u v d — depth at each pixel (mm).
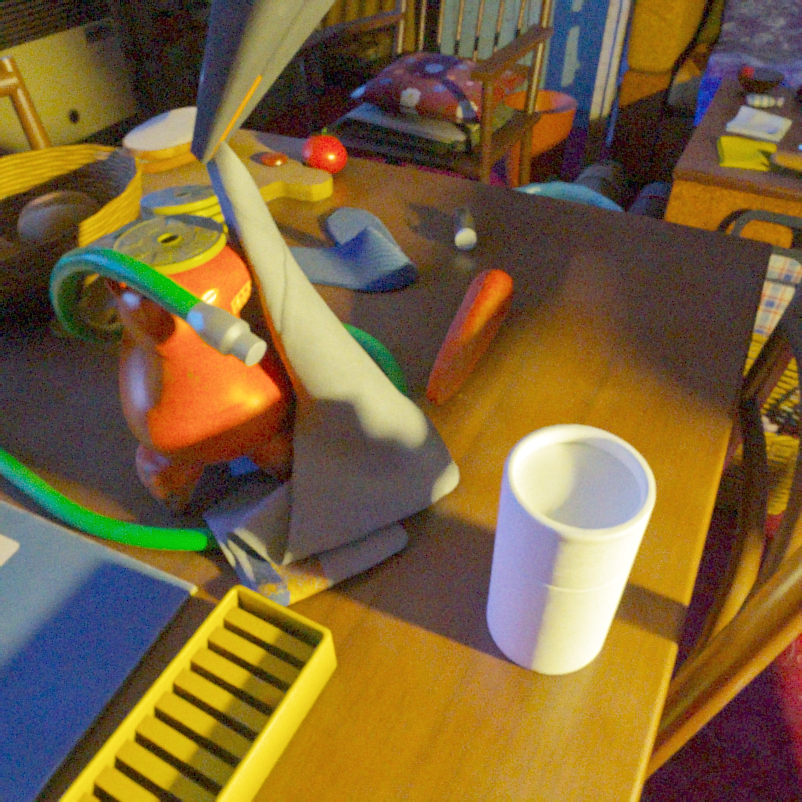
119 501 444
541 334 570
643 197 2175
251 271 348
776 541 405
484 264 656
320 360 368
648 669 351
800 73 2033
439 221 724
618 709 336
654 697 340
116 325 474
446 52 2971
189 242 334
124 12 2632
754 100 1747
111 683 347
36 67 2146
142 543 408
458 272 646
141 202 442
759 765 1008
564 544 275
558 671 347
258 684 323
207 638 342
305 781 314
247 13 238
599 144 2396
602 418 492
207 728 308
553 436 314
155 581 393
